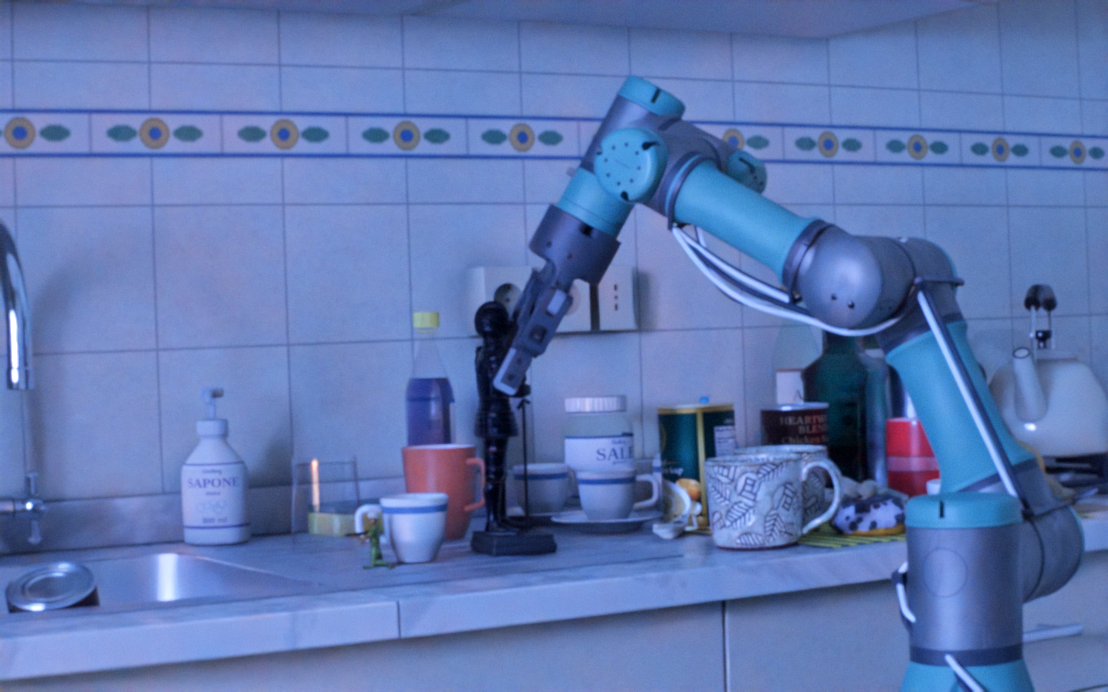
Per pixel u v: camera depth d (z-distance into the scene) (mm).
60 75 2092
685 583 1748
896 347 1708
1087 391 2498
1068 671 2036
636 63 2456
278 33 2219
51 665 1464
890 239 1690
